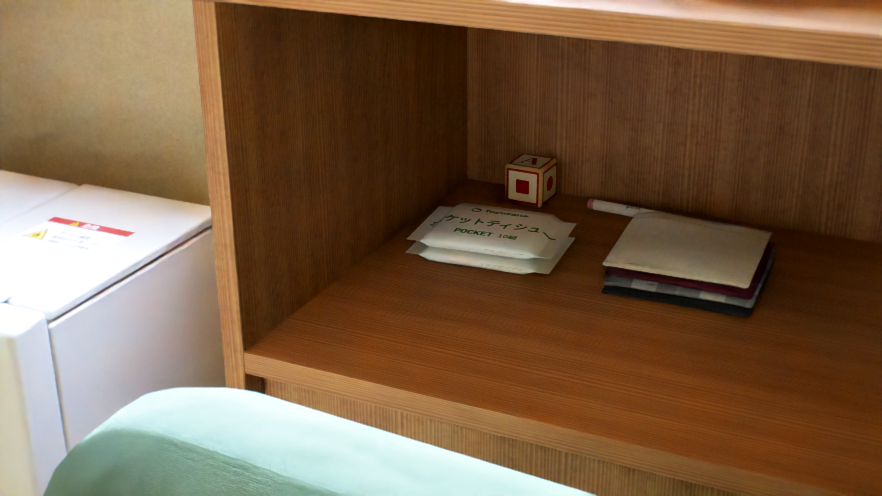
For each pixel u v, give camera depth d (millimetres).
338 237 875
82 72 1245
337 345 790
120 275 984
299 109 797
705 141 968
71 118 1274
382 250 931
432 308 839
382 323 818
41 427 928
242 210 755
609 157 1009
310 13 790
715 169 973
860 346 783
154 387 1051
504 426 714
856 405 716
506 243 885
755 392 731
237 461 450
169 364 1066
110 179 1282
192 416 479
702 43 581
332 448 457
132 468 469
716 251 853
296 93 791
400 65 920
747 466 659
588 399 725
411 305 843
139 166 1258
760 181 960
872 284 868
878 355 772
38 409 921
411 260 913
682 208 997
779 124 937
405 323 818
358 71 862
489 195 1036
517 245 882
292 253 820
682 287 837
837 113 915
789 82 922
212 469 454
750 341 791
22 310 915
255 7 732
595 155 1013
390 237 953
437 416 733
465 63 1030
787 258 911
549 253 881
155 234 1048
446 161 1027
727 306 825
